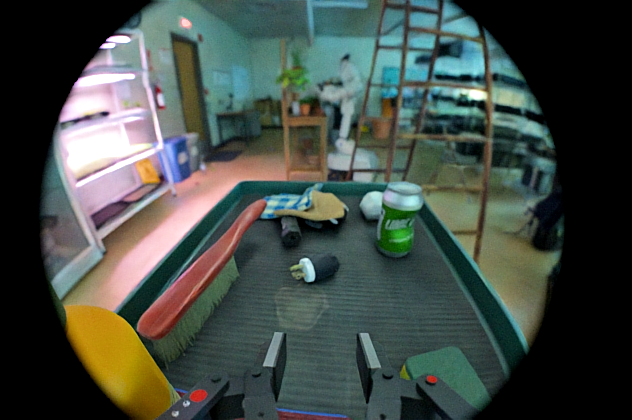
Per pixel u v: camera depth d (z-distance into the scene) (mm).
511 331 223
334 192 647
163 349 230
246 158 4330
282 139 6064
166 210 2425
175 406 80
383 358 119
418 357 212
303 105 2529
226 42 5347
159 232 2026
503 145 3647
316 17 5183
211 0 3726
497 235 1870
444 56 3977
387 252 398
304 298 326
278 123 8152
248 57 7236
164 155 2522
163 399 104
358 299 323
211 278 286
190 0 3474
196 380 224
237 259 406
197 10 3791
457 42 1372
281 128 8047
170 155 2967
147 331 212
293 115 2741
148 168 2881
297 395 214
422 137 1267
